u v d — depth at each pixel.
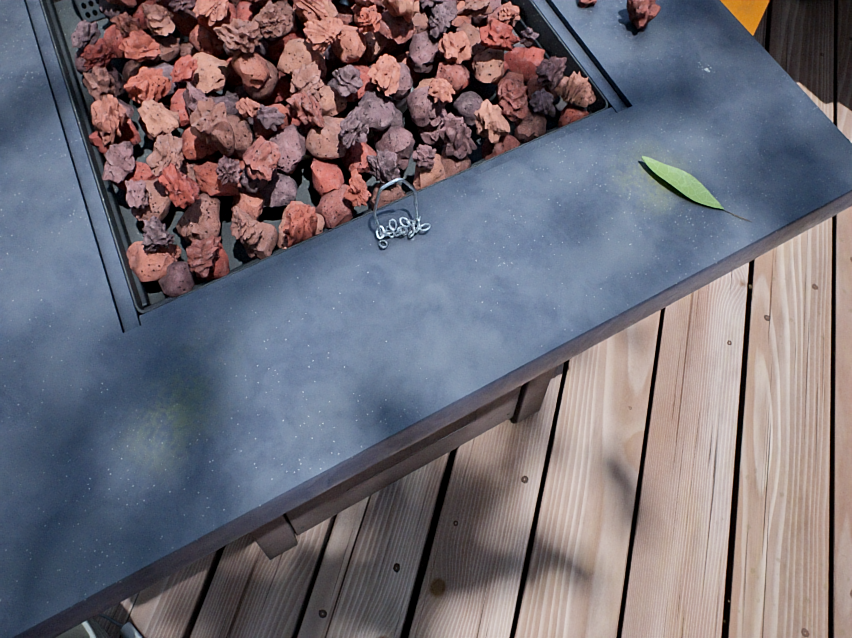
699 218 0.599
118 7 0.730
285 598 1.087
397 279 0.564
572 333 0.546
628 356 1.289
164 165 0.586
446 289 0.561
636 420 1.233
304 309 0.550
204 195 0.612
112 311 0.544
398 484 1.172
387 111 0.647
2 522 0.471
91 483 0.484
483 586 1.103
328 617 1.077
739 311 1.338
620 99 0.667
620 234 0.590
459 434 1.126
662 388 1.261
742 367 1.310
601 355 1.288
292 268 0.566
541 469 1.190
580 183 0.613
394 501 1.159
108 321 0.540
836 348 1.308
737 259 0.597
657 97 0.661
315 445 0.501
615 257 0.579
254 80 0.637
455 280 0.565
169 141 0.586
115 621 1.042
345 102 0.661
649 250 0.583
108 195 0.634
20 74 0.652
